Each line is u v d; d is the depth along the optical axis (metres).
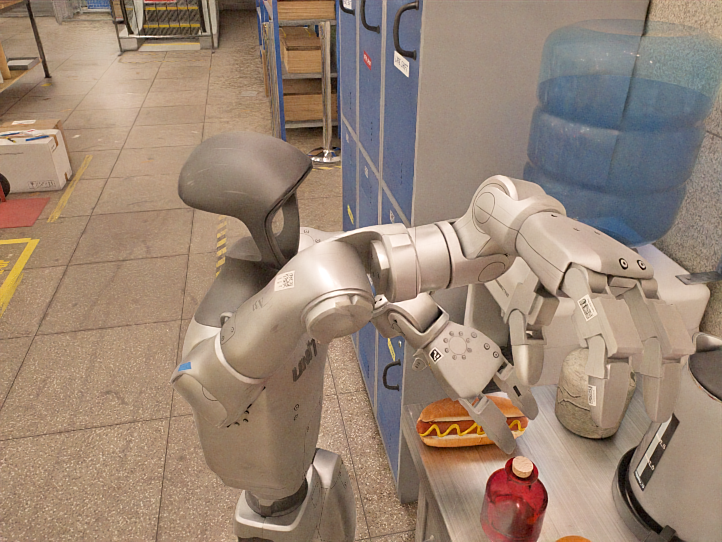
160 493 1.773
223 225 3.347
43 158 3.645
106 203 3.595
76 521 1.688
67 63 7.128
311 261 0.467
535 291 0.444
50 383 2.191
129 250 3.083
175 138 4.688
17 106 5.457
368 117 1.597
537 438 0.799
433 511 0.733
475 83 1.123
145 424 2.016
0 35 8.827
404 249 0.472
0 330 2.471
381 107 1.442
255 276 0.653
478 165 1.215
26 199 3.619
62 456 1.892
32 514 1.706
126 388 2.171
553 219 0.422
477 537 0.669
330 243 0.483
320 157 4.253
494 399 0.780
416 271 0.473
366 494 1.776
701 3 1.007
